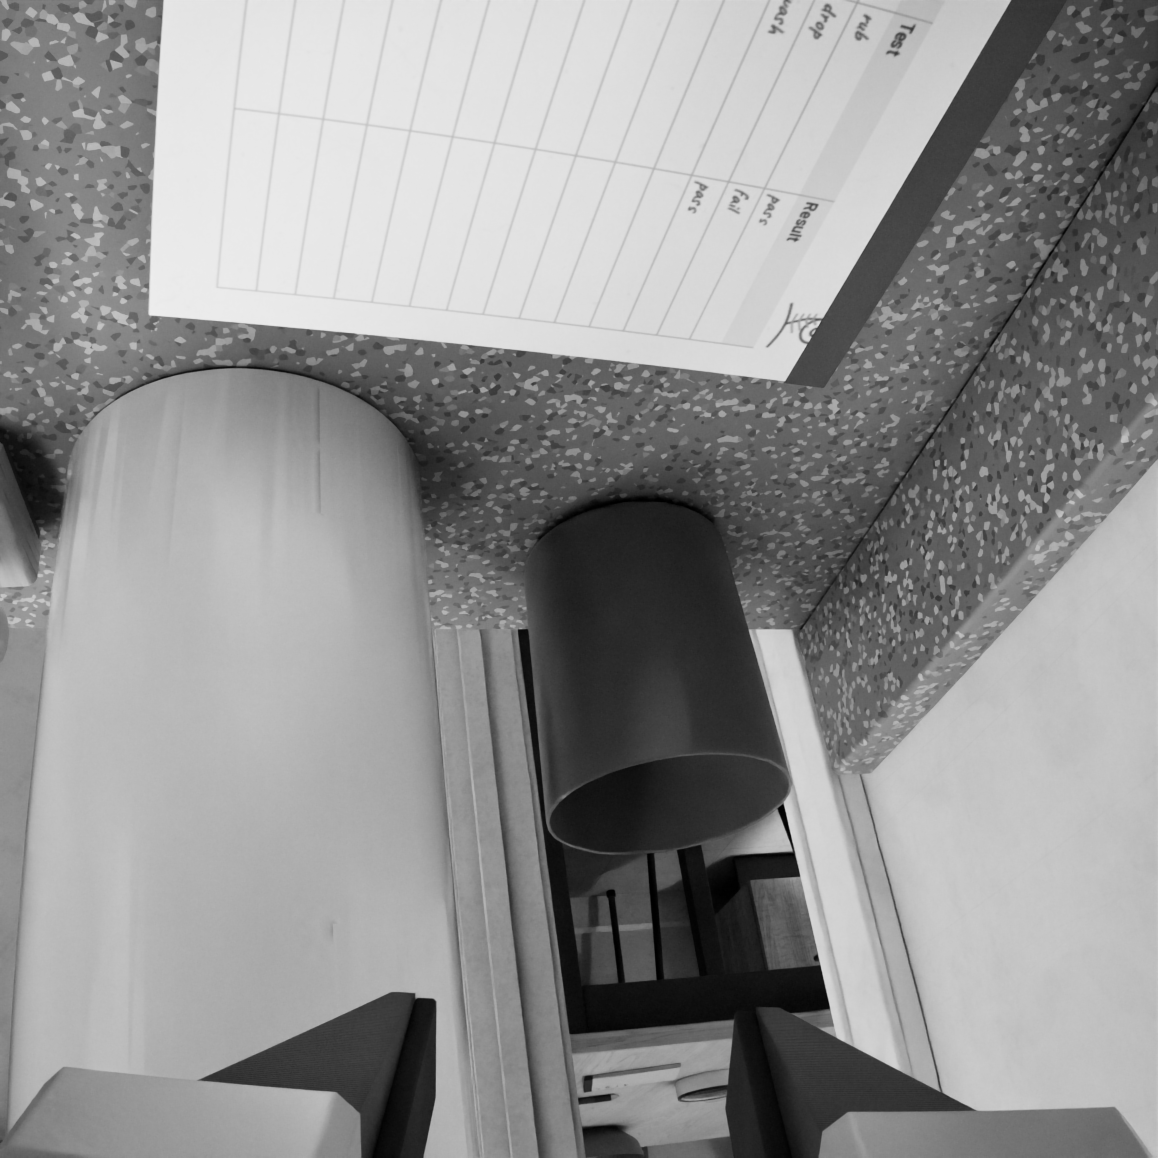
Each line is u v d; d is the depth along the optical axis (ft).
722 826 1.225
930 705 1.257
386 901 0.792
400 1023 0.325
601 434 1.122
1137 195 0.868
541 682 1.165
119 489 0.928
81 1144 0.215
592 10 0.698
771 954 9.887
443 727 4.822
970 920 1.208
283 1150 0.219
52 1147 0.213
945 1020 1.245
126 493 0.922
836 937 1.432
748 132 0.790
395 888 0.804
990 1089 1.155
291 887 0.754
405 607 0.961
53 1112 0.224
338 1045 0.303
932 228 0.951
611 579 1.148
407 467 1.066
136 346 0.948
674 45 0.726
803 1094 0.281
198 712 0.805
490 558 1.268
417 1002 0.352
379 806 0.828
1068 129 0.875
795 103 0.773
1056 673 1.081
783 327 0.956
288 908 0.745
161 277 0.828
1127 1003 0.964
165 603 0.854
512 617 1.373
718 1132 8.466
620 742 1.055
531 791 4.765
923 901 1.300
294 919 0.743
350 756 0.831
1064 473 0.970
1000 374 1.059
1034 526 1.012
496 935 4.343
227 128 0.733
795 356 0.987
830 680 1.392
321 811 0.794
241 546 0.885
